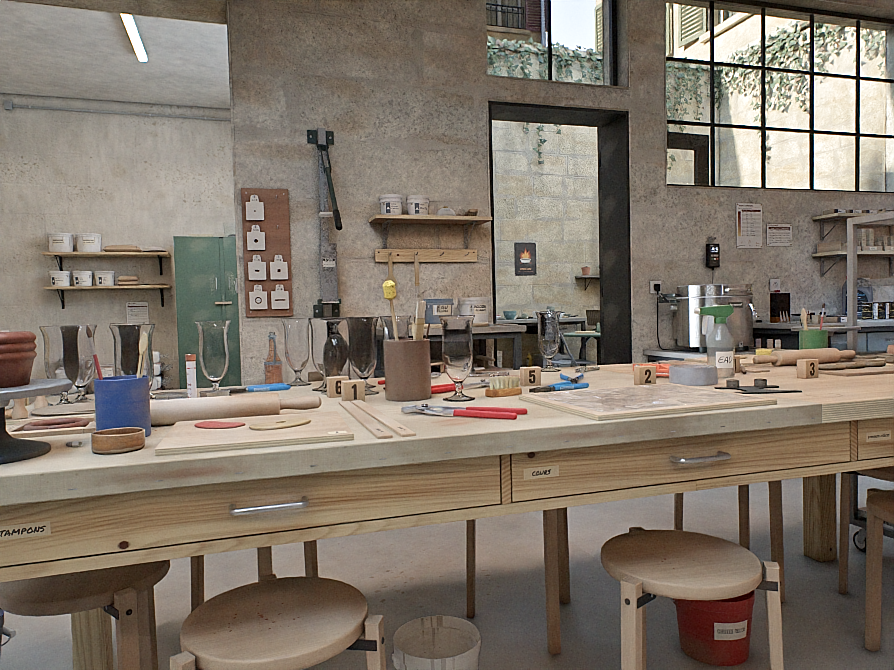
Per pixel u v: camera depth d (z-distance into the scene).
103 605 1.274
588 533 2.853
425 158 3.717
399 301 3.691
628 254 4.130
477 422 1.204
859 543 2.579
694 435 1.233
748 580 1.254
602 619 2.071
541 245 8.408
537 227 8.387
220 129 7.190
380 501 1.098
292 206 3.495
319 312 3.549
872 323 3.971
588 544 2.722
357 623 1.117
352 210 3.595
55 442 1.121
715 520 2.984
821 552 2.480
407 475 1.111
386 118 3.638
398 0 3.636
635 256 4.150
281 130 3.470
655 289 4.168
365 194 3.615
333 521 1.075
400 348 1.499
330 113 3.544
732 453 1.316
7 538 0.934
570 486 1.207
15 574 0.939
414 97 3.684
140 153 6.958
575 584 2.334
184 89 6.562
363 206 3.613
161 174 7.026
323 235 3.488
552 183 8.432
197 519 1.011
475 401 1.477
